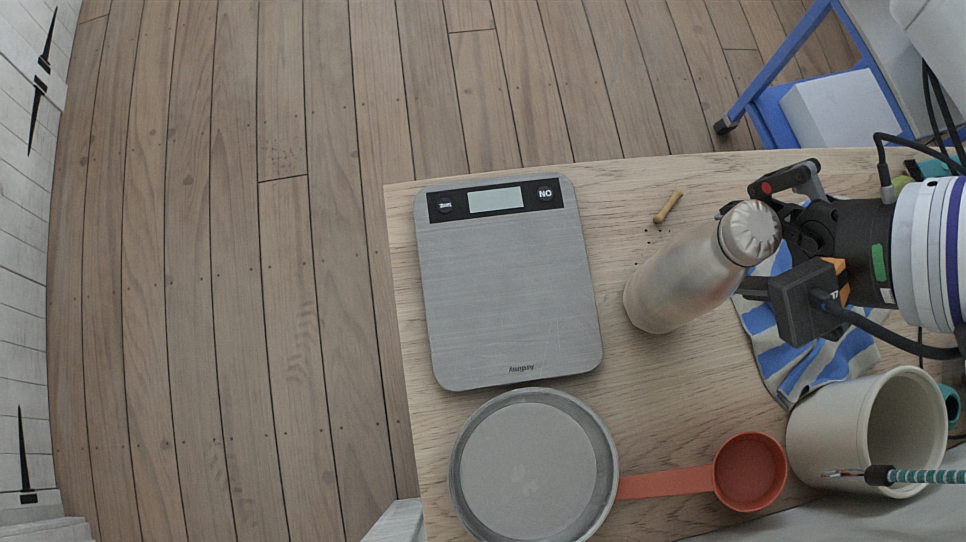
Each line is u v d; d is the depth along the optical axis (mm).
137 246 1535
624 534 614
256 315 1507
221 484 1423
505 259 647
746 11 1734
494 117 1625
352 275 1532
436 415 635
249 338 1496
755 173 697
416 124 1616
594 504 598
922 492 490
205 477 1425
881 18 949
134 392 1459
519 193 661
